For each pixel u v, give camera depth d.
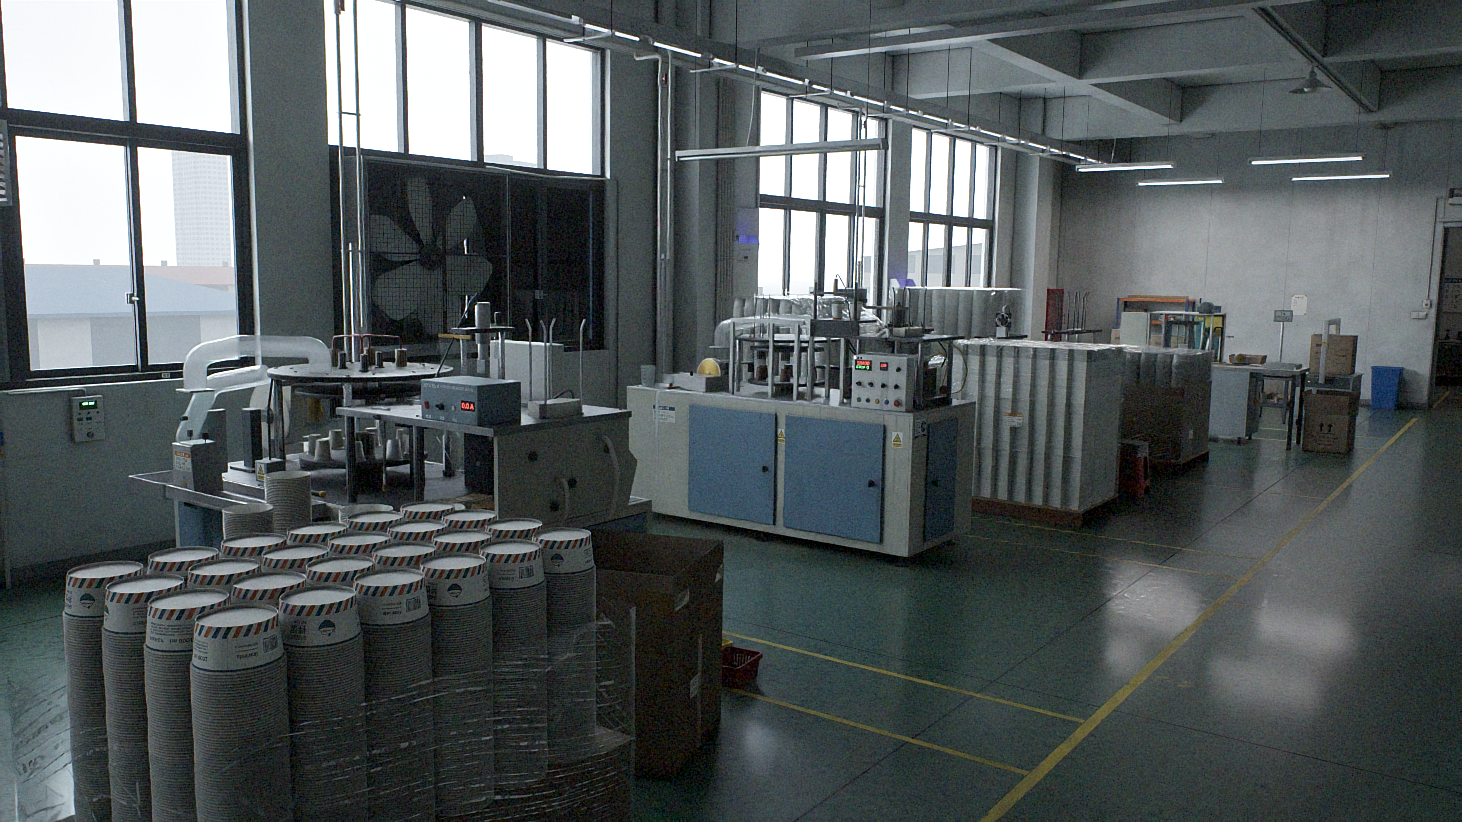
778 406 7.357
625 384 10.363
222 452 5.285
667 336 10.526
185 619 1.909
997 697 4.861
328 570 2.184
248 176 7.300
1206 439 11.206
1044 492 8.358
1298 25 10.015
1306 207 16.710
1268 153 16.945
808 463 7.238
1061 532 8.022
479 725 2.242
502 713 2.340
